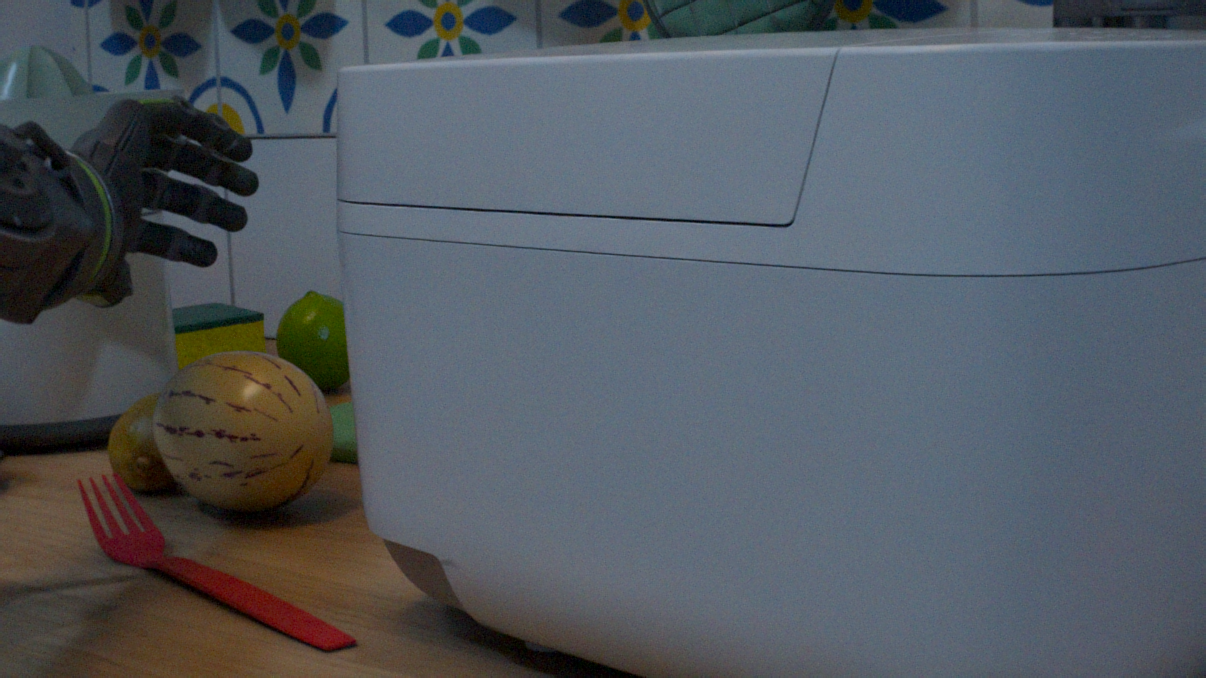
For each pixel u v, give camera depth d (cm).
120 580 71.1
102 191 68.7
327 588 69.4
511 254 54.0
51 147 65.2
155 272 99.3
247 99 131.9
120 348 96.8
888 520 45.6
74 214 65.3
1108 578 44.8
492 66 54.0
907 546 45.4
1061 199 43.0
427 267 57.1
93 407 95.8
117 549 73.6
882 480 45.5
